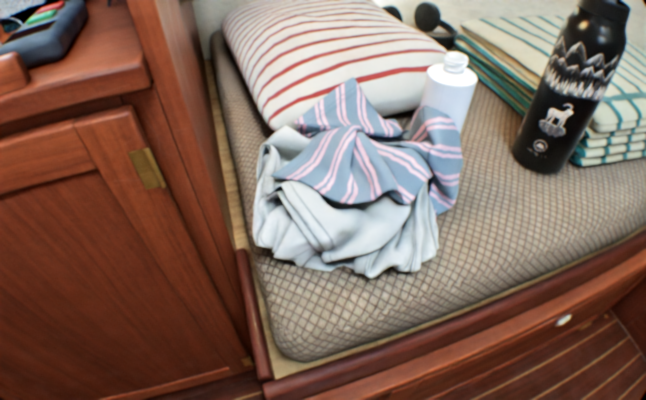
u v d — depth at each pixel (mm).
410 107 498
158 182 308
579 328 741
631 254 451
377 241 311
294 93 448
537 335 547
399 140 486
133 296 423
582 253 404
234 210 533
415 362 376
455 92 324
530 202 398
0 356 428
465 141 486
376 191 315
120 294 412
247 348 671
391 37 504
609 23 289
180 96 277
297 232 313
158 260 383
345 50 480
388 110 486
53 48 236
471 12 844
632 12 756
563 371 777
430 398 623
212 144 505
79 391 575
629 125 409
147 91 265
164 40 242
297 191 324
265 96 463
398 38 503
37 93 221
